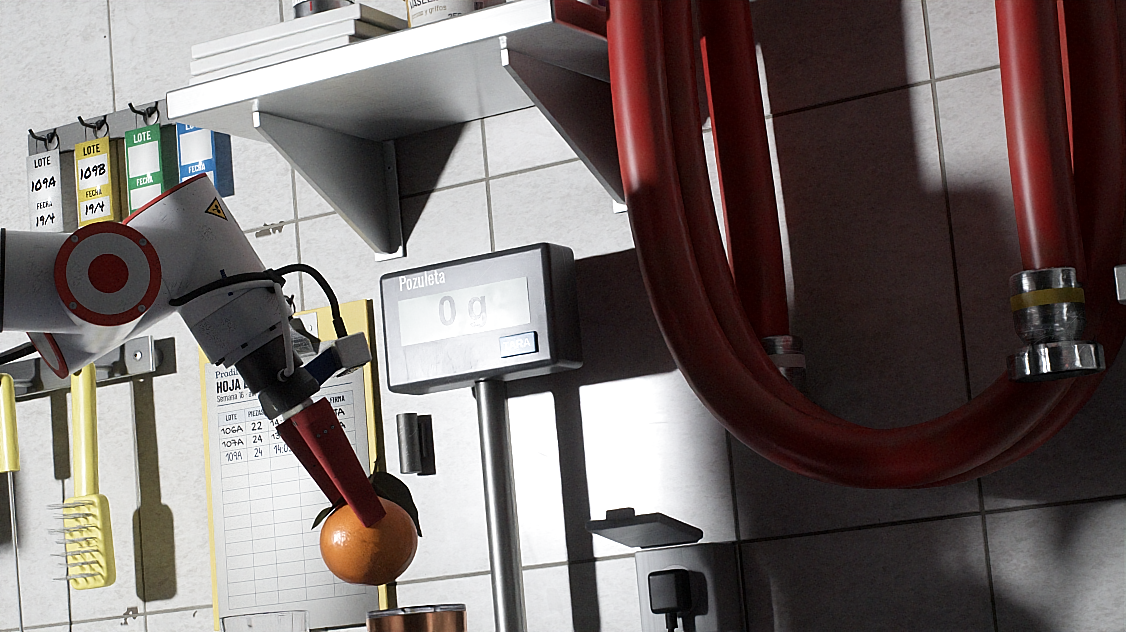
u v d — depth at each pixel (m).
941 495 2.173
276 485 2.554
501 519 2.316
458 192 2.478
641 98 2.131
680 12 2.191
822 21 2.276
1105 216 2.000
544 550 2.387
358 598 2.484
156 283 1.808
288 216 2.591
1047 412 2.013
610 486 2.354
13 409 2.678
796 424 2.060
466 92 2.355
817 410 2.117
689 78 2.187
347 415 2.514
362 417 2.503
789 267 2.273
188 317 1.949
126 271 1.802
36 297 1.790
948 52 2.206
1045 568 2.117
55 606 2.719
